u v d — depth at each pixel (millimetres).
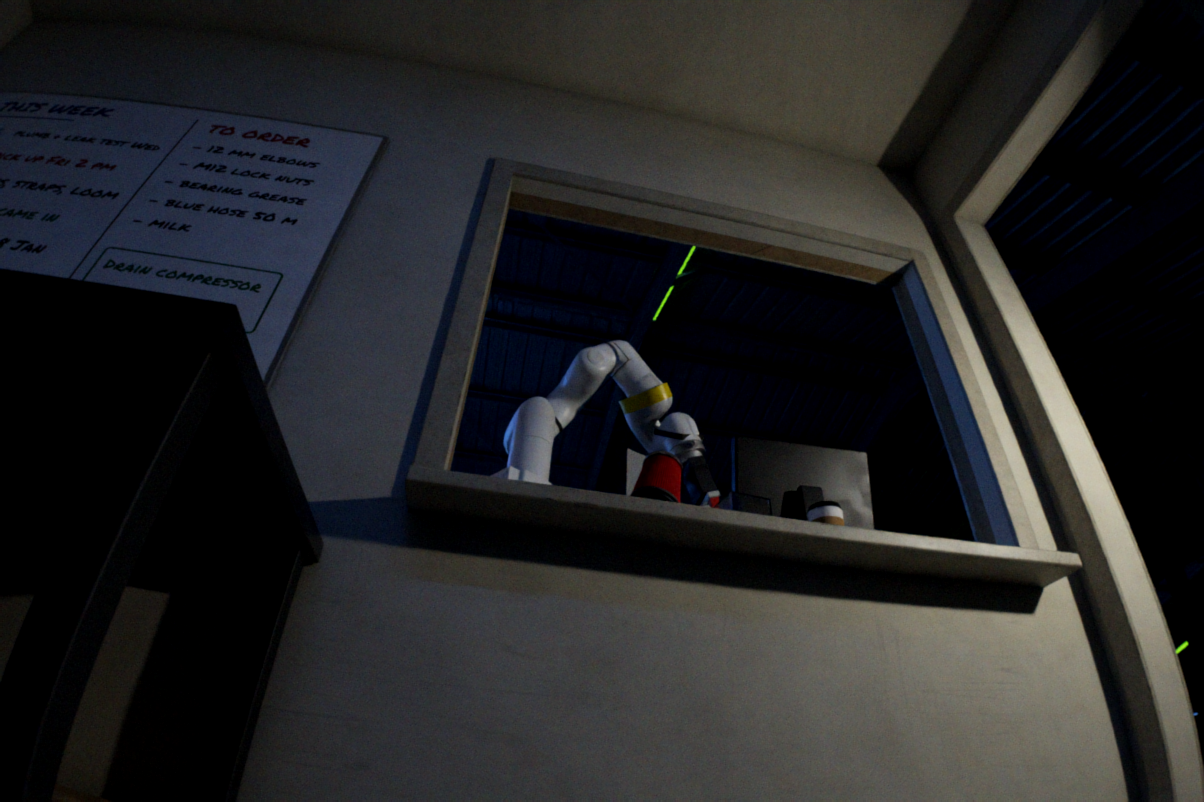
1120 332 5235
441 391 1084
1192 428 6796
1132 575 1077
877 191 1867
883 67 1715
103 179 1217
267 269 1163
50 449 655
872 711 914
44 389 558
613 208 1581
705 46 1706
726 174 1729
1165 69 2764
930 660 983
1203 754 10512
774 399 6642
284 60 1642
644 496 1011
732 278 5054
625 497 933
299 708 761
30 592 753
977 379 1435
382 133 1516
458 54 1751
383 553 907
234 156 1339
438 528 948
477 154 1541
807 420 6830
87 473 696
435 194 1415
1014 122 1498
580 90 1830
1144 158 3420
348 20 1670
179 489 712
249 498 718
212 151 1335
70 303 464
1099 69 1335
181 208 1212
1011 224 4177
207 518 774
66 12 1587
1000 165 1578
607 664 880
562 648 881
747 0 1597
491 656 854
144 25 1642
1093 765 919
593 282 5447
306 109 1519
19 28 1532
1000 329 1477
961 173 1717
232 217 1225
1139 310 4880
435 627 861
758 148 1860
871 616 1011
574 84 1815
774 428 6932
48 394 565
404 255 1278
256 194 1279
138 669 739
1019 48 1507
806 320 5723
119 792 651
